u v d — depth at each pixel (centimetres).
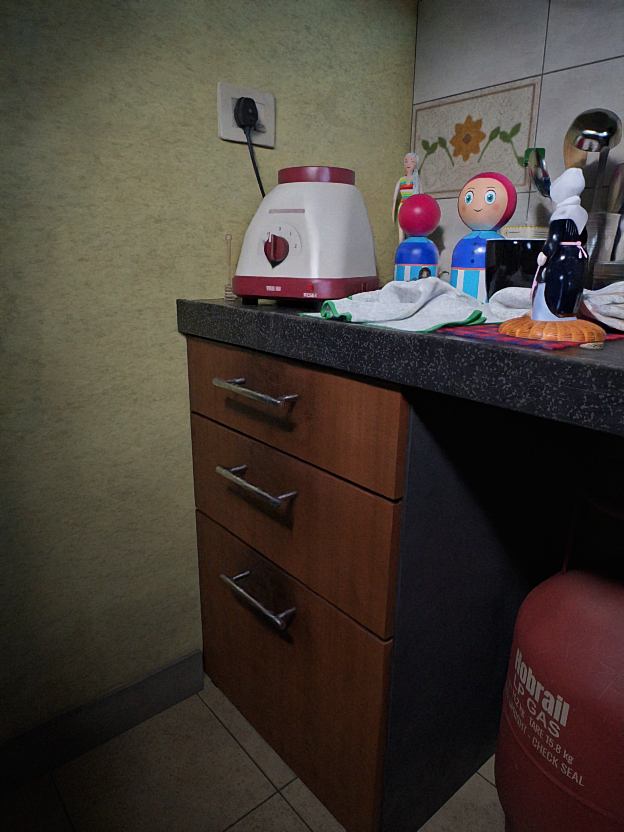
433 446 65.0
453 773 91.0
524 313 62.7
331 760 82.9
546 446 85.3
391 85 113.3
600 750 62.6
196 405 96.6
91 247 82.1
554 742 67.3
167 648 108.4
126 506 95.6
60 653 93.6
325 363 65.9
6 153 72.3
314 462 73.2
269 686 94.1
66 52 74.0
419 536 67.5
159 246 89.0
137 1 78.3
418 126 118.0
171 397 96.6
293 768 92.7
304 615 81.6
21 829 86.1
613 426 41.4
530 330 52.9
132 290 87.7
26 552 86.0
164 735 104.3
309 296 78.2
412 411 60.9
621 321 58.8
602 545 103.1
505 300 66.6
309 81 100.3
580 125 78.2
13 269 76.0
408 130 119.4
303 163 103.5
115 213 83.3
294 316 69.0
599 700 62.0
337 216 79.3
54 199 77.4
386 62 111.0
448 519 71.0
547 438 84.9
